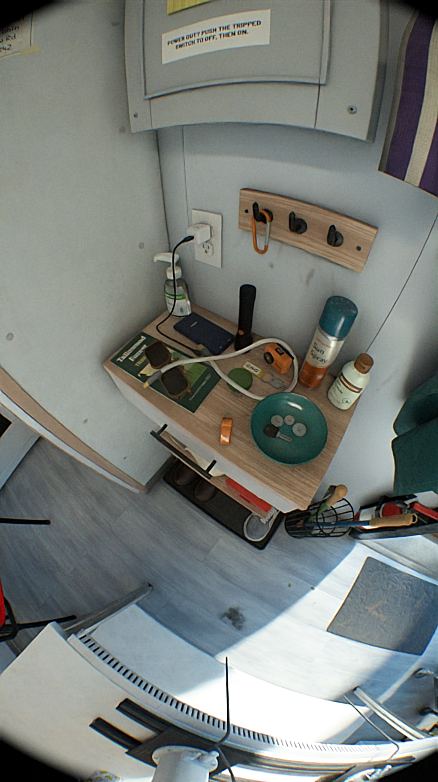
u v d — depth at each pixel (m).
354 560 0.939
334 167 0.222
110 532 1.011
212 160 0.300
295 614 0.807
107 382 0.568
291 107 0.137
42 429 0.447
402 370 0.374
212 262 0.469
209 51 0.099
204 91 0.152
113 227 0.363
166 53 0.107
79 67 0.099
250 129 0.231
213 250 0.444
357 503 0.847
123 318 0.511
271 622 0.790
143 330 0.554
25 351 0.340
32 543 0.910
